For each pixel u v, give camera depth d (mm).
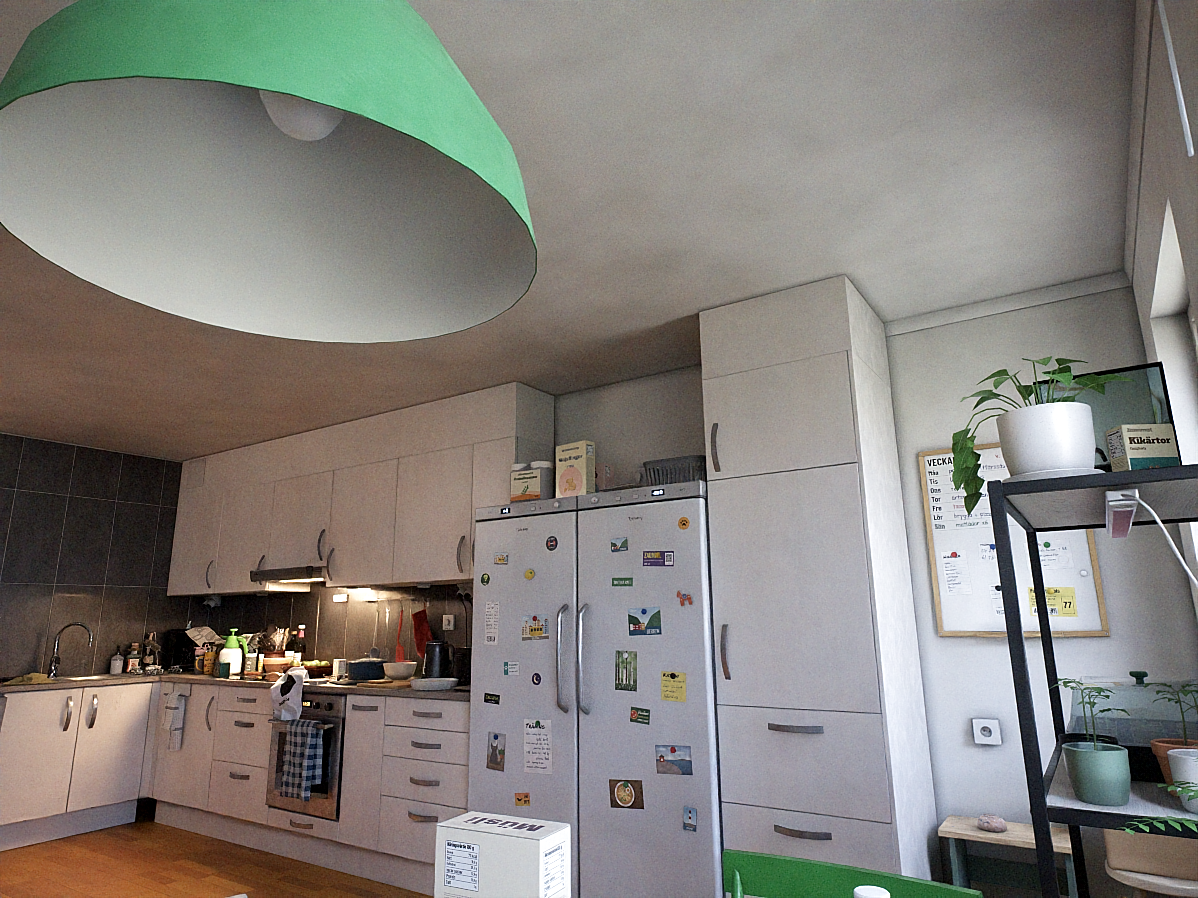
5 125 437
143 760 4717
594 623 3031
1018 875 2556
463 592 4235
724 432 2916
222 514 5308
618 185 2181
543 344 3429
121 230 563
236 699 4374
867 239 2514
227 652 4822
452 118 418
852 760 2436
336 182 647
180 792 4517
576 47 1653
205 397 4155
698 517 2858
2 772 4120
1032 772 1044
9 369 3661
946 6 1556
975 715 2789
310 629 5047
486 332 3277
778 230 2447
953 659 2864
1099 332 2793
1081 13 1579
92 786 4466
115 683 4623
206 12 362
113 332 3218
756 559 2746
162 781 4647
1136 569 2599
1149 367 1328
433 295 659
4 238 2429
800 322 2827
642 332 3302
